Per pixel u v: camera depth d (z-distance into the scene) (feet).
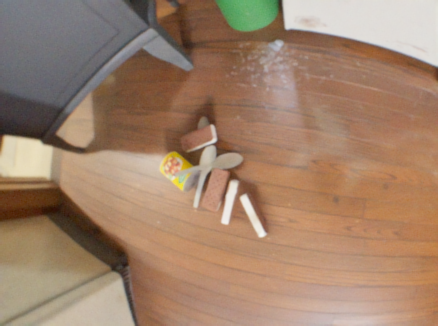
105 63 1.087
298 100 1.779
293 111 1.774
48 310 0.482
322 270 1.695
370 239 1.701
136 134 1.799
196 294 1.696
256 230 1.564
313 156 1.751
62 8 0.458
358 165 1.739
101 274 1.182
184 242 1.729
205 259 1.717
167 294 1.699
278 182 1.745
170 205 1.751
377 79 1.777
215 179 1.659
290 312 1.673
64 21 0.528
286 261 1.705
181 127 1.789
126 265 1.722
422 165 1.727
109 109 1.831
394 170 1.730
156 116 1.803
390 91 1.769
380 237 1.701
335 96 1.775
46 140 1.124
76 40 0.704
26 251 0.721
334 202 1.727
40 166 1.839
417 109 1.756
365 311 1.657
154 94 1.819
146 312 1.684
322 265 1.697
